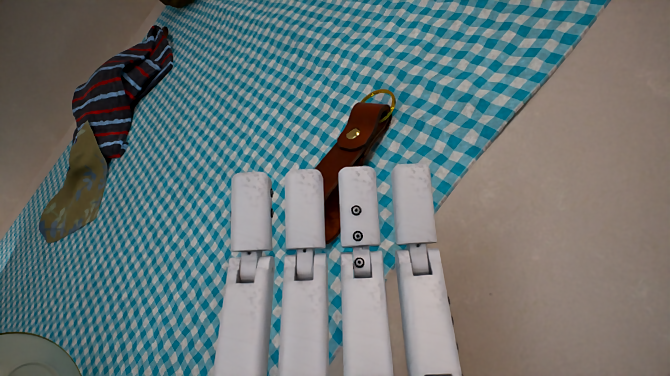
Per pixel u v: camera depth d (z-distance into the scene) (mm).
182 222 375
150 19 703
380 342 116
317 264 133
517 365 176
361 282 127
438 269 128
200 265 332
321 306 124
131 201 455
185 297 327
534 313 180
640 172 178
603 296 168
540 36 231
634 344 156
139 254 398
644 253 166
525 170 208
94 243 467
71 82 698
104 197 504
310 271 133
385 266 231
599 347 162
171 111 488
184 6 614
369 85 297
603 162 188
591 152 193
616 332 161
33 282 530
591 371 161
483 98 233
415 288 125
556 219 190
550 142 207
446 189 227
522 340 179
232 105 406
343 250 253
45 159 730
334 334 232
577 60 216
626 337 158
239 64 429
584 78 210
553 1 235
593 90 204
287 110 348
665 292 157
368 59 306
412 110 264
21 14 618
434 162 239
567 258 181
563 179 196
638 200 174
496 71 238
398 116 270
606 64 206
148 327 341
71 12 653
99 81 554
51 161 713
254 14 453
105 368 354
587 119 200
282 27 400
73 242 505
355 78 309
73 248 497
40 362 320
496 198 212
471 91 240
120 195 477
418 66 274
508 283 192
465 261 208
